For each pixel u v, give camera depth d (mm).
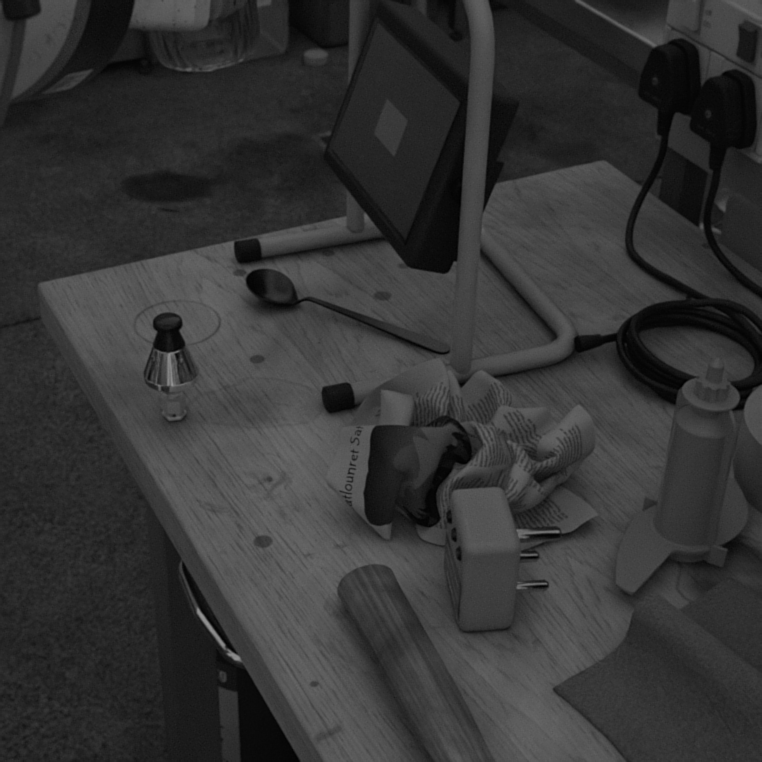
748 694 764
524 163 3277
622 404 1023
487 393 997
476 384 1010
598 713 780
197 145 3291
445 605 847
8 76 489
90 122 3374
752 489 929
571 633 831
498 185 1299
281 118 3431
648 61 1159
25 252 2863
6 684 1918
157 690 1919
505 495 830
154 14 633
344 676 797
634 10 1571
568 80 3685
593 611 847
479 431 884
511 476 881
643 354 1032
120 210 3022
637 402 1026
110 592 2071
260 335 1080
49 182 3115
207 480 935
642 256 1201
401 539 894
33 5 473
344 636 823
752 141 1109
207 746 1388
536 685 797
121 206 3037
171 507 915
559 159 3300
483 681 798
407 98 1011
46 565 2113
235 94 3537
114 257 2860
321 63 3703
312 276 1154
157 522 1217
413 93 1005
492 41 887
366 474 884
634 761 753
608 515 921
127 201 3056
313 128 3389
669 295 1150
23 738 1843
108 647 1981
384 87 1043
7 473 2286
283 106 3488
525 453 892
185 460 952
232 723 1651
